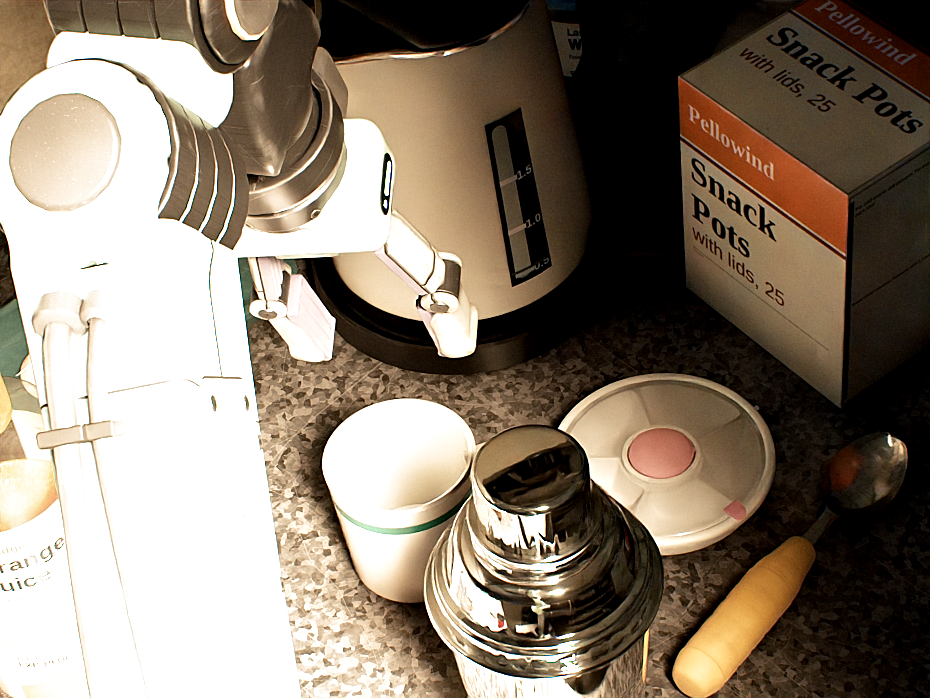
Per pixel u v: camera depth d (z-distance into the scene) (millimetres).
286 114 583
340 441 1133
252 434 540
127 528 508
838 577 1139
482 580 924
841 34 1184
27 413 1057
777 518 1169
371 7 1146
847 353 1185
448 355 725
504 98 1159
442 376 1263
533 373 1257
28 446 1077
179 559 508
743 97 1157
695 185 1219
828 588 1135
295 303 710
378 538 1109
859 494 1172
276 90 575
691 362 1251
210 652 506
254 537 530
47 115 513
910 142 1121
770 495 1180
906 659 1100
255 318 1297
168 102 516
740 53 1181
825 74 1163
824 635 1115
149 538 510
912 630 1112
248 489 531
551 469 905
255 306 703
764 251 1193
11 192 517
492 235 1208
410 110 1152
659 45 1443
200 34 528
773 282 1203
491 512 902
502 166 1183
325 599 1163
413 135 1162
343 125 617
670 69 1426
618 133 1389
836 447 1198
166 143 511
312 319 723
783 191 1146
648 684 1106
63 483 507
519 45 1151
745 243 1206
